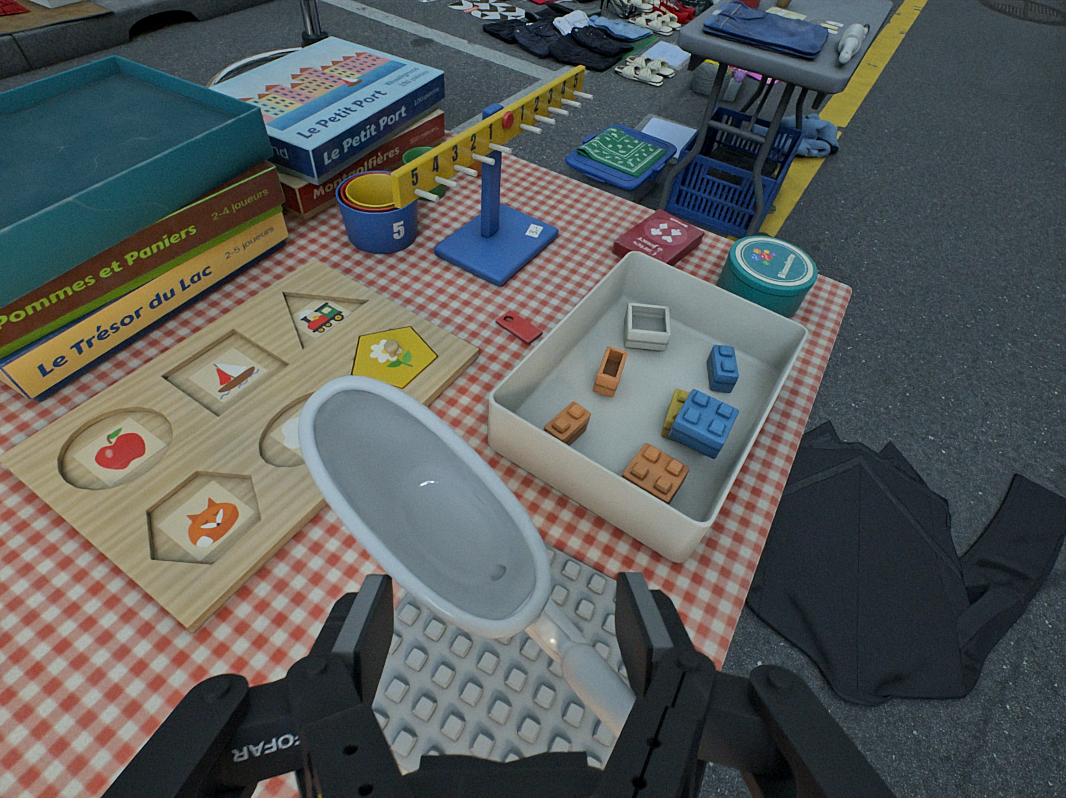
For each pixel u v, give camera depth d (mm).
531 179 742
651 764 97
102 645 348
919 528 1300
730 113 2162
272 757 119
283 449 441
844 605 1165
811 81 1440
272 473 420
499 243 625
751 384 532
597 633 374
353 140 627
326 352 502
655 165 2004
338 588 382
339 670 124
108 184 419
